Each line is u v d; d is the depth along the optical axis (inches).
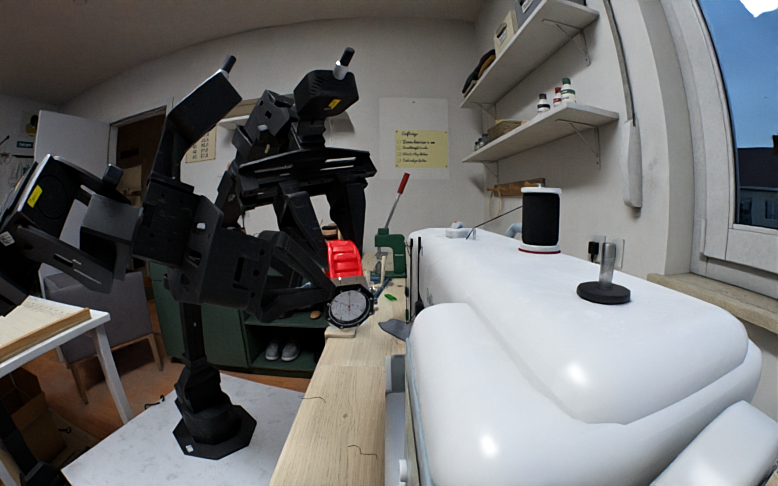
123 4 38.24
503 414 2.25
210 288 4.58
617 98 25.91
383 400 18.85
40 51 32.38
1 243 2.67
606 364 2.21
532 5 28.93
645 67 20.16
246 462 18.97
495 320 3.99
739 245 14.36
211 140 76.36
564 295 3.92
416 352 4.42
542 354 2.74
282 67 74.04
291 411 26.77
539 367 2.65
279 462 12.58
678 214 20.75
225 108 6.13
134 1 39.41
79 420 34.43
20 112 46.78
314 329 84.42
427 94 76.24
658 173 21.65
